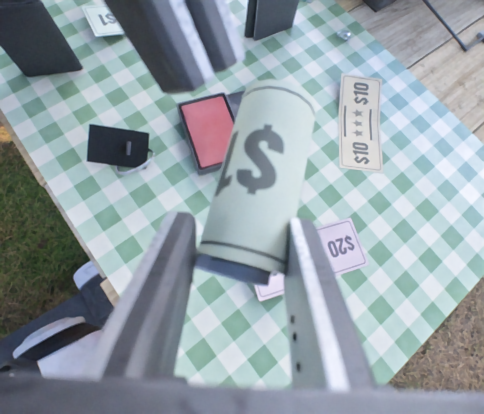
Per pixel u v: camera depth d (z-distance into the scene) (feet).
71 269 3.416
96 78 1.359
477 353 3.551
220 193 0.310
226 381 1.040
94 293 2.739
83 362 1.458
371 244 1.241
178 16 0.216
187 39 0.226
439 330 3.592
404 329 1.150
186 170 1.263
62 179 1.202
